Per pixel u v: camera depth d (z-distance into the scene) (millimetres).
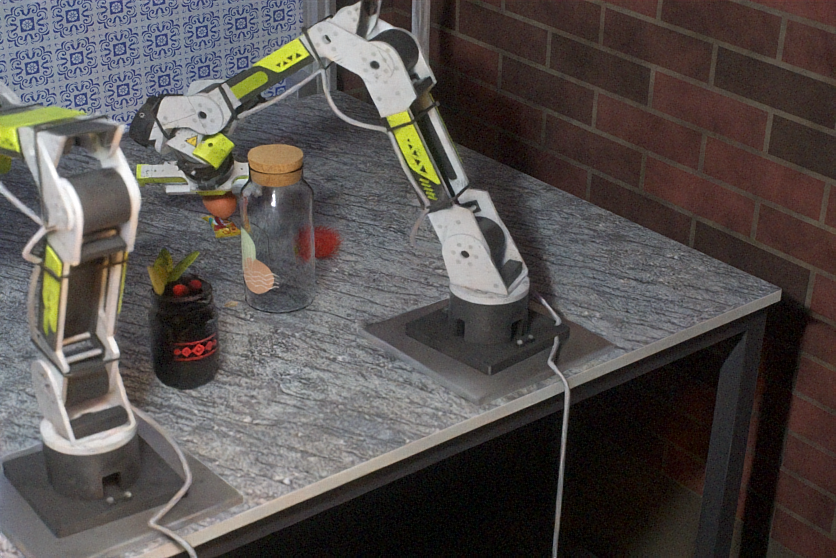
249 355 1924
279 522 1692
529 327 1944
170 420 1791
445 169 1896
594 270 2143
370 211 2302
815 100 2161
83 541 1568
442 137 1870
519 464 2986
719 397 2195
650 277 2127
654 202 2473
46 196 1422
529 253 2186
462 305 1891
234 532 1655
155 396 1836
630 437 2702
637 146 2463
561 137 2597
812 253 2251
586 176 2579
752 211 2316
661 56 2362
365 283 2098
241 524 1642
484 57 2688
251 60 2657
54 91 2446
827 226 2214
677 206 2436
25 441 1748
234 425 1783
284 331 1979
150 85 2552
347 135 2562
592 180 2571
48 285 1487
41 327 1544
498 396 1840
